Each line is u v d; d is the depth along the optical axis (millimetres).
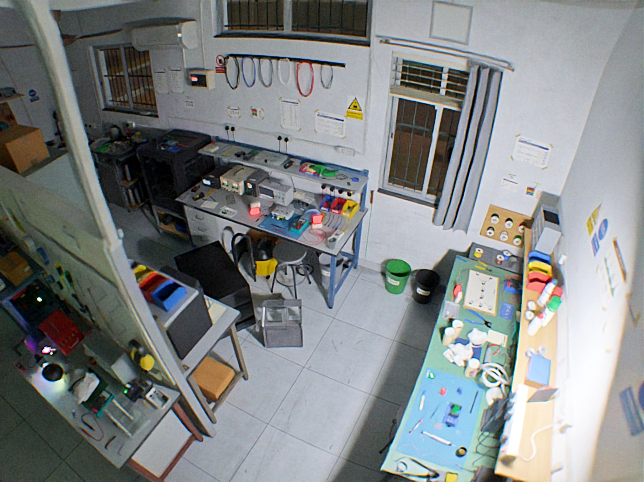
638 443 818
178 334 1895
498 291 2625
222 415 2546
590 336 1309
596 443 968
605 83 1793
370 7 2449
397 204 3308
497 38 2107
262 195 3520
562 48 1918
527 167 2540
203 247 3291
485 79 2258
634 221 1184
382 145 3049
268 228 3177
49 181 1987
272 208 3421
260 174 3607
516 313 2442
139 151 3548
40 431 2200
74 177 2179
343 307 3475
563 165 2374
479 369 2052
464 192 2748
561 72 2012
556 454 1176
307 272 3596
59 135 4727
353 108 2953
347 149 3171
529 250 2310
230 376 2650
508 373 2045
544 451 1220
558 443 1200
